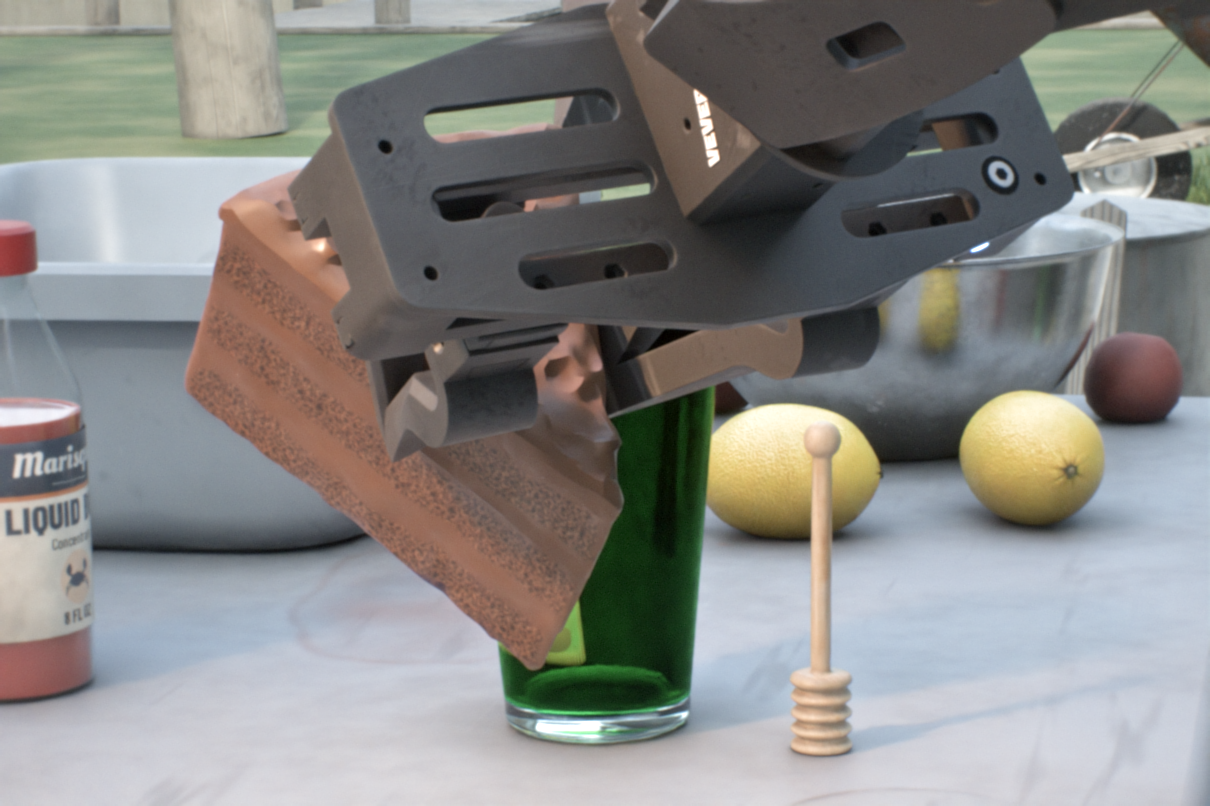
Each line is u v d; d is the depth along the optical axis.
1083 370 2.195
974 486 1.376
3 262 1.105
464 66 0.560
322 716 1.095
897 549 1.336
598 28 0.577
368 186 0.541
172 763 1.042
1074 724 1.067
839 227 0.583
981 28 0.487
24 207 1.726
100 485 1.344
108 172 1.752
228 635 1.211
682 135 0.564
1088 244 1.581
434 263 0.540
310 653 1.181
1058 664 1.145
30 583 1.111
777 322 0.632
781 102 0.518
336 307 0.554
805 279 0.574
